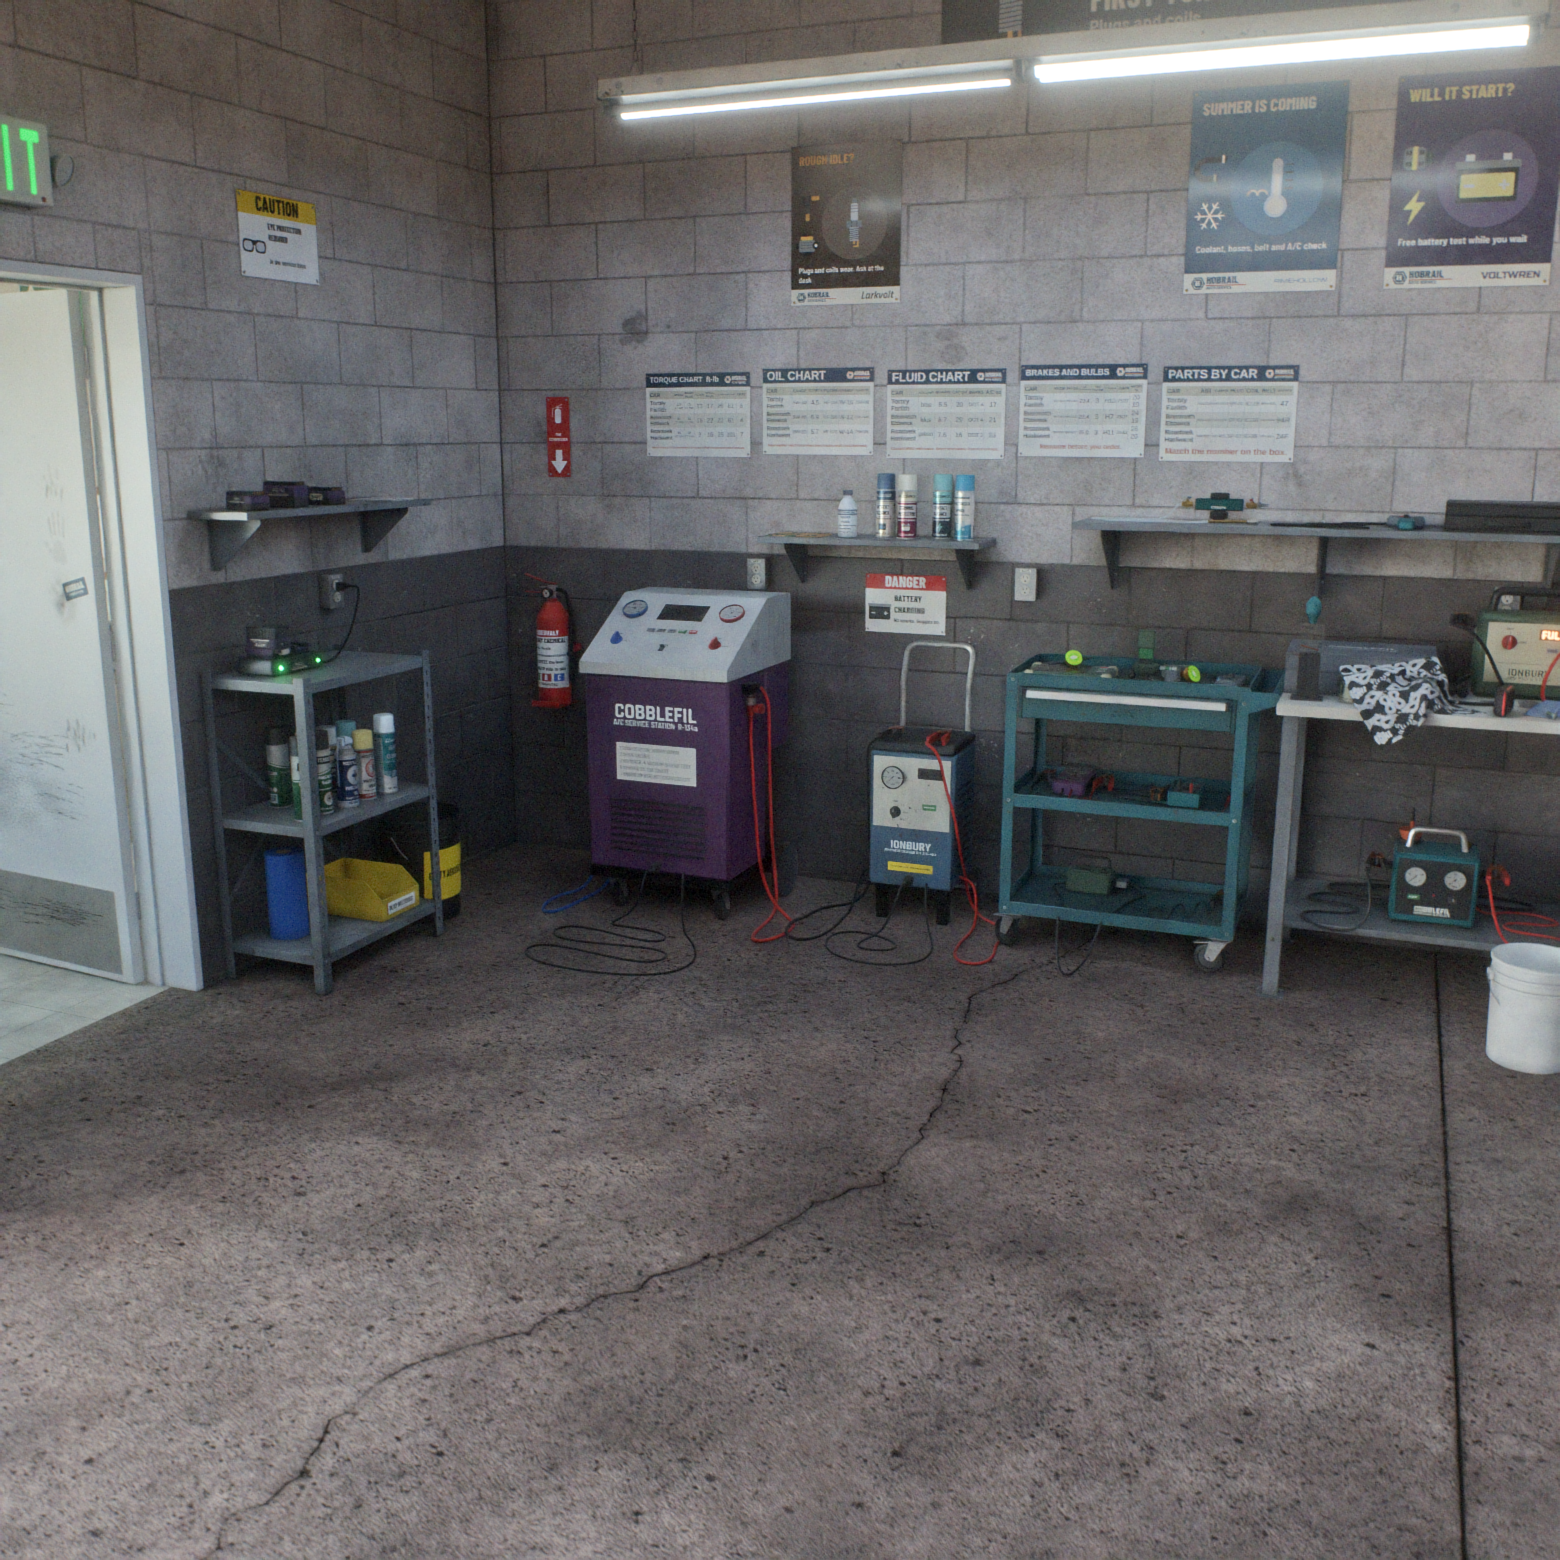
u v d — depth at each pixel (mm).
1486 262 4419
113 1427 2546
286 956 4546
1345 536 4453
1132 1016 4355
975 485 5152
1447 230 4441
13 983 4606
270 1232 3178
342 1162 3486
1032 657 5011
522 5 5426
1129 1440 2520
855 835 5596
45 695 4500
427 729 4889
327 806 4575
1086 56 3738
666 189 5360
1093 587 5070
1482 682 4385
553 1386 2667
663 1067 4011
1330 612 4795
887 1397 2637
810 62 3980
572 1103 3796
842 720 5522
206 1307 2902
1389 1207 3275
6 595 4491
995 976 4676
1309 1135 3614
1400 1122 3679
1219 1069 3992
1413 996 4500
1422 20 3410
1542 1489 2389
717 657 4948
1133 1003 4454
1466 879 4400
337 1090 3867
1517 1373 2689
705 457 5515
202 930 4549
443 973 4703
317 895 4445
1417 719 4131
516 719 6068
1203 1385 2665
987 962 4795
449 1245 3131
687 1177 3420
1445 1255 3080
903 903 5396
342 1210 3270
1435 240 4459
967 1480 2425
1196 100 4632
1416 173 4442
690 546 5612
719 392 5440
